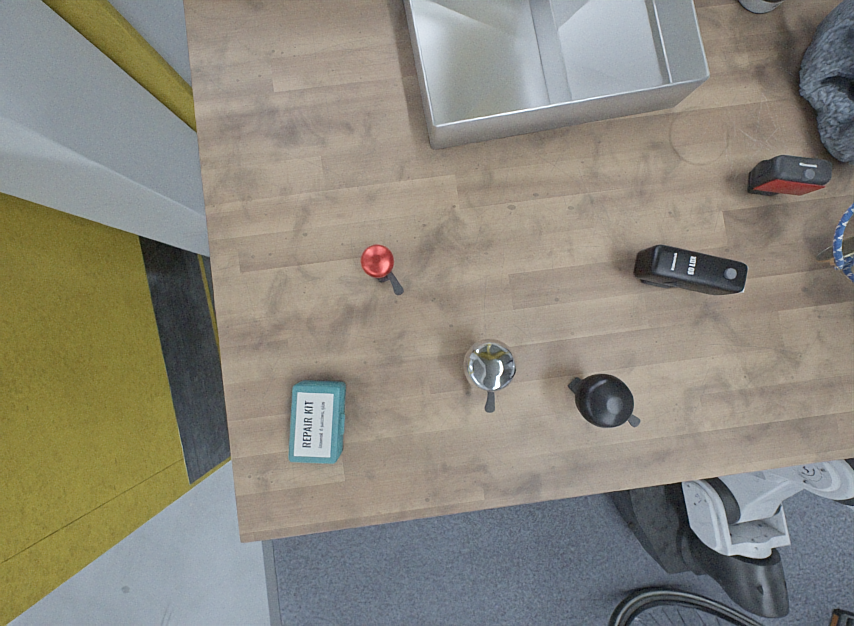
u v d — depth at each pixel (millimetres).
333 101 322
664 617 1082
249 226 317
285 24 325
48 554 523
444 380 312
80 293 672
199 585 1072
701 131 325
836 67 297
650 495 930
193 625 1066
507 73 321
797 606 1087
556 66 297
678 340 316
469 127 293
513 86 321
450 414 311
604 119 322
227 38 324
